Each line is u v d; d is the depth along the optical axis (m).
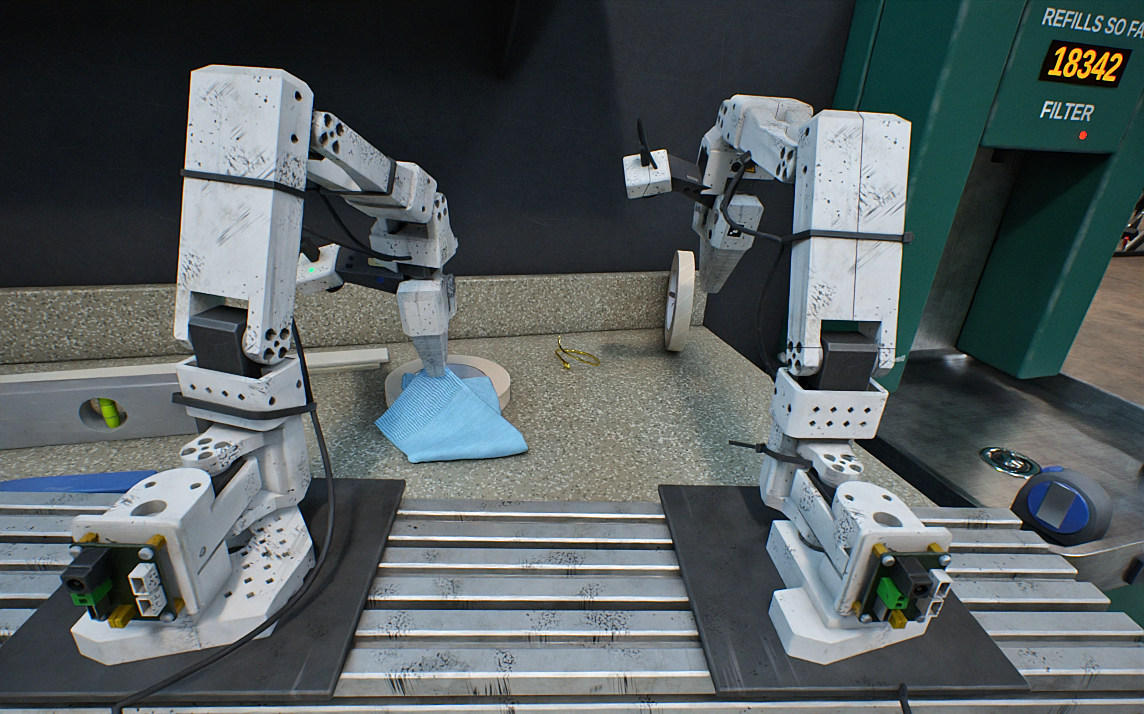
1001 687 0.285
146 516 0.260
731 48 0.710
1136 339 3.680
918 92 0.650
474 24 0.621
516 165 0.695
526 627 0.306
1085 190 0.775
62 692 0.253
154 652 0.270
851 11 0.735
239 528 0.313
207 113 0.282
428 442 0.518
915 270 0.722
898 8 0.668
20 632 0.278
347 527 0.357
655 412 0.606
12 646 0.271
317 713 0.285
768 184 0.803
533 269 0.756
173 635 0.269
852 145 0.307
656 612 0.320
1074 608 0.350
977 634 0.313
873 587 0.265
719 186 0.479
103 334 0.626
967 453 0.743
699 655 0.297
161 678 0.262
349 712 0.286
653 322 0.822
